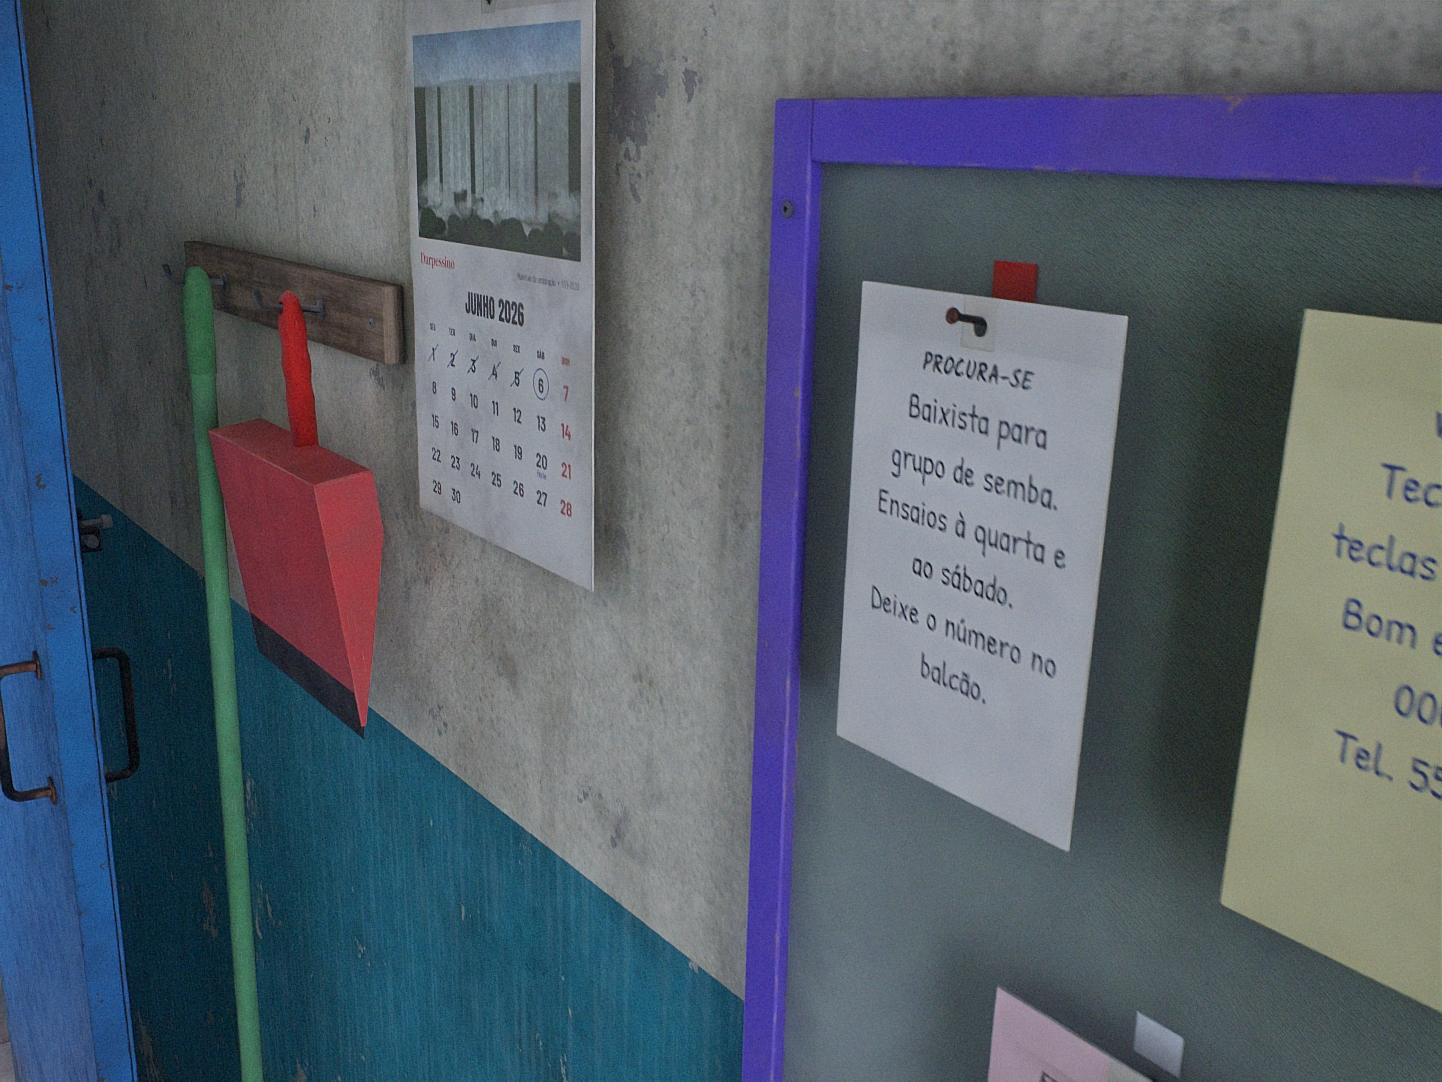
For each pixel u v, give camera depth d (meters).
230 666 1.418
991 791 0.598
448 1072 1.231
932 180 0.600
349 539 1.081
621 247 0.819
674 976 0.896
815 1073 0.768
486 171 0.892
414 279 0.998
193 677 1.700
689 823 0.854
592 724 0.932
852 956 0.726
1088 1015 0.601
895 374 0.608
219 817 1.702
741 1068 0.849
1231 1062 0.545
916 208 0.610
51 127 1.848
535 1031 1.075
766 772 0.748
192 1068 2.020
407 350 1.074
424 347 1.001
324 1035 1.499
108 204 1.684
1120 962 0.582
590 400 0.832
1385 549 0.444
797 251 0.664
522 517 0.921
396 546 1.148
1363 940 0.469
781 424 0.694
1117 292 0.533
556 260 0.840
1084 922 0.594
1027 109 0.544
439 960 1.208
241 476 1.198
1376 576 0.447
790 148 0.657
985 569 0.582
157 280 1.570
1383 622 0.448
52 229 1.929
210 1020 1.891
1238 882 0.505
